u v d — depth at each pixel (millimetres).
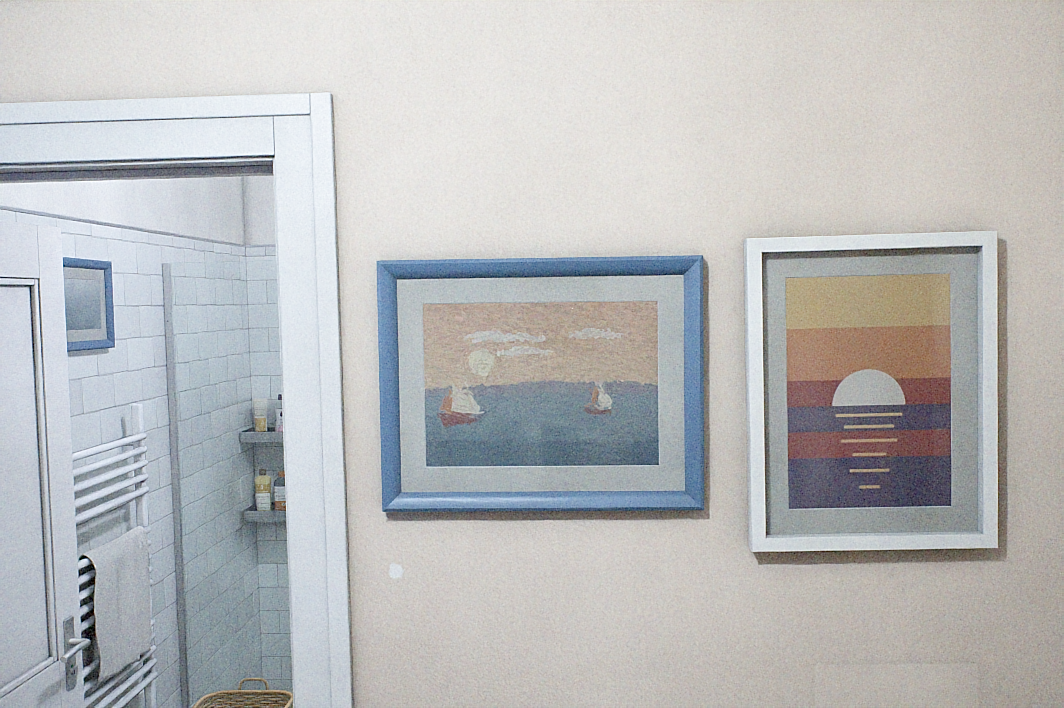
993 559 1477
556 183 1474
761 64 1451
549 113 1469
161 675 3486
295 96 1468
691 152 1463
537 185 1476
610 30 1458
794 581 1492
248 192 4434
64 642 2527
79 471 2789
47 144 1494
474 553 1511
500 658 1519
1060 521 1469
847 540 1453
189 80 1490
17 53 1499
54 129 1492
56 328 2519
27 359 2418
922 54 1440
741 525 1491
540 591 1510
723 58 1453
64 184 2899
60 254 2544
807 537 1456
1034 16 1430
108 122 1488
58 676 2497
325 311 1484
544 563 1507
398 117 1479
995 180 1446
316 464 1503
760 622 1498
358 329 1500
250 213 4438
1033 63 1434
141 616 3125
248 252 4449
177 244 3701
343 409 1505
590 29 1459
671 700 1511
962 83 1440
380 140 1482
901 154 1450
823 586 1491
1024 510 1471
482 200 1481
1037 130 1439
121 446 3222
